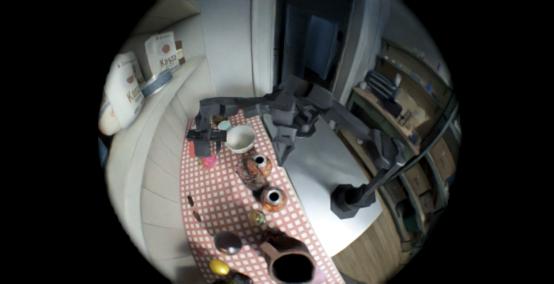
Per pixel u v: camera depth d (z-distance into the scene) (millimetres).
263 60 626
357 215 412
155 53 125
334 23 1944
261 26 447
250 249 242
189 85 491
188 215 277
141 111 91
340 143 739
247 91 765
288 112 265
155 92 129
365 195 325
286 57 2145
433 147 342
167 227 152
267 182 421
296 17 1514
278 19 1651
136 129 65
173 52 208
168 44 165
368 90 1078
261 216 302
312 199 494
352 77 1037
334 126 1765
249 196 378
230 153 495
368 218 386
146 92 110
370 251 532
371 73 1015
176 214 237
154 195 172
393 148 190
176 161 389
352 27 635
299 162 634
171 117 413
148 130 78
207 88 568
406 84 703
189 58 384
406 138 639
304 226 310
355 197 388
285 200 320
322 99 210
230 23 377
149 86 109
